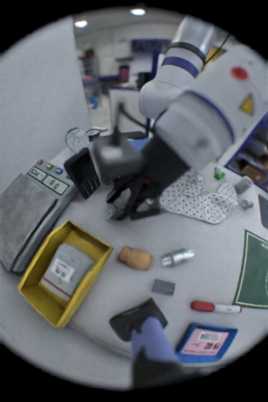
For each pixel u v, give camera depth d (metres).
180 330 0.128
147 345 0.062
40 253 0.149
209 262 0.192
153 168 0.138
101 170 0.102
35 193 0.214
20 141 0.253
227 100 0.067
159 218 0.244
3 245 0.152
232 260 0.189
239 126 0.079
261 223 0.227
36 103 0.233
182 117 0.097
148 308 0.128
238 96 0.060
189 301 0.157
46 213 0.196
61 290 0.139
